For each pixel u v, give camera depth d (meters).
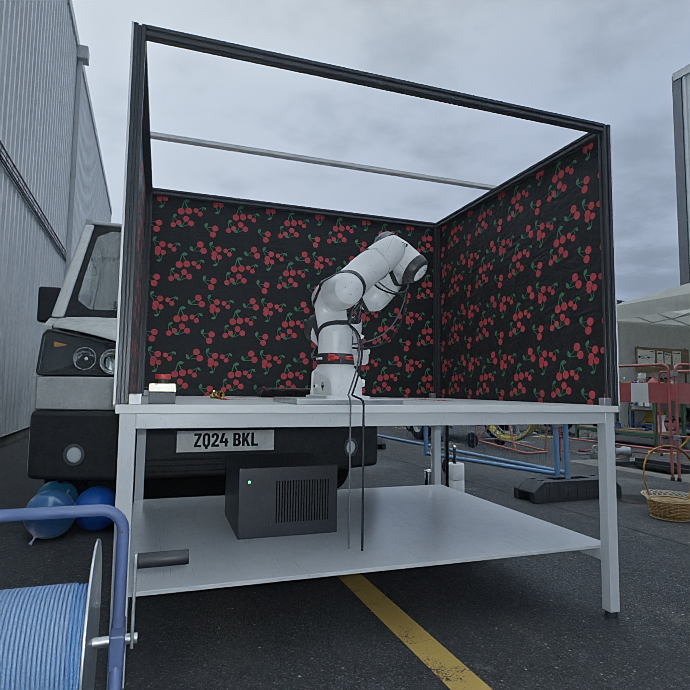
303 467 1.912
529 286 2.304
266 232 2.778
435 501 2.485
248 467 1.863
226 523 2.035
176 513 2.184
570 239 2.081
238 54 1.494
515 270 2.401
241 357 2.687
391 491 2.713
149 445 2.743
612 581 1.779
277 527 1.866
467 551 1.724
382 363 2.932
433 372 3.025
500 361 2.480
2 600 0.873
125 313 1.351
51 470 2.683
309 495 1.911
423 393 2.998
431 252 3.084
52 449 2.691
